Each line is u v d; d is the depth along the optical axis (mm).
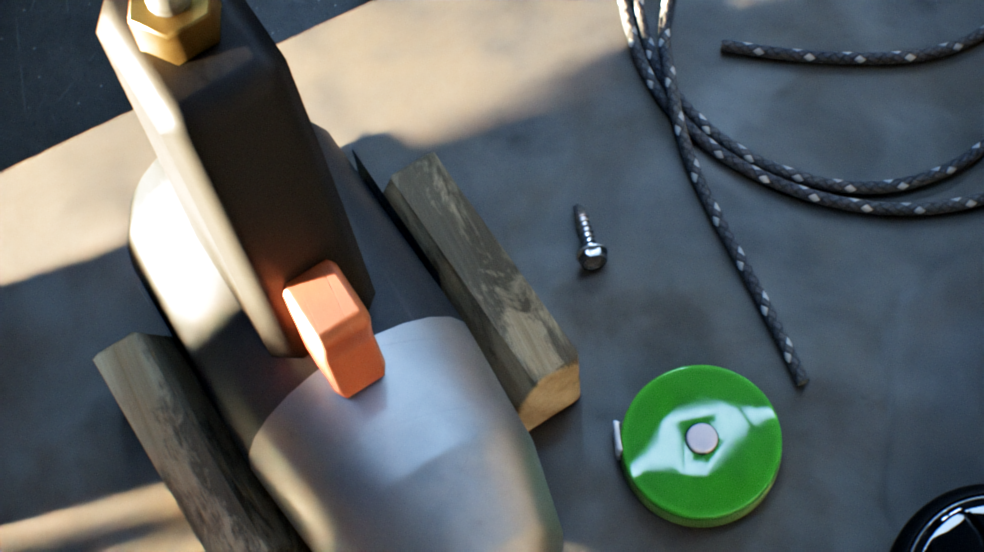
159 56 411
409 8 631
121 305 590
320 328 458
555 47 620
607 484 554
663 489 541
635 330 574
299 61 625
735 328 572
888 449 552
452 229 556
